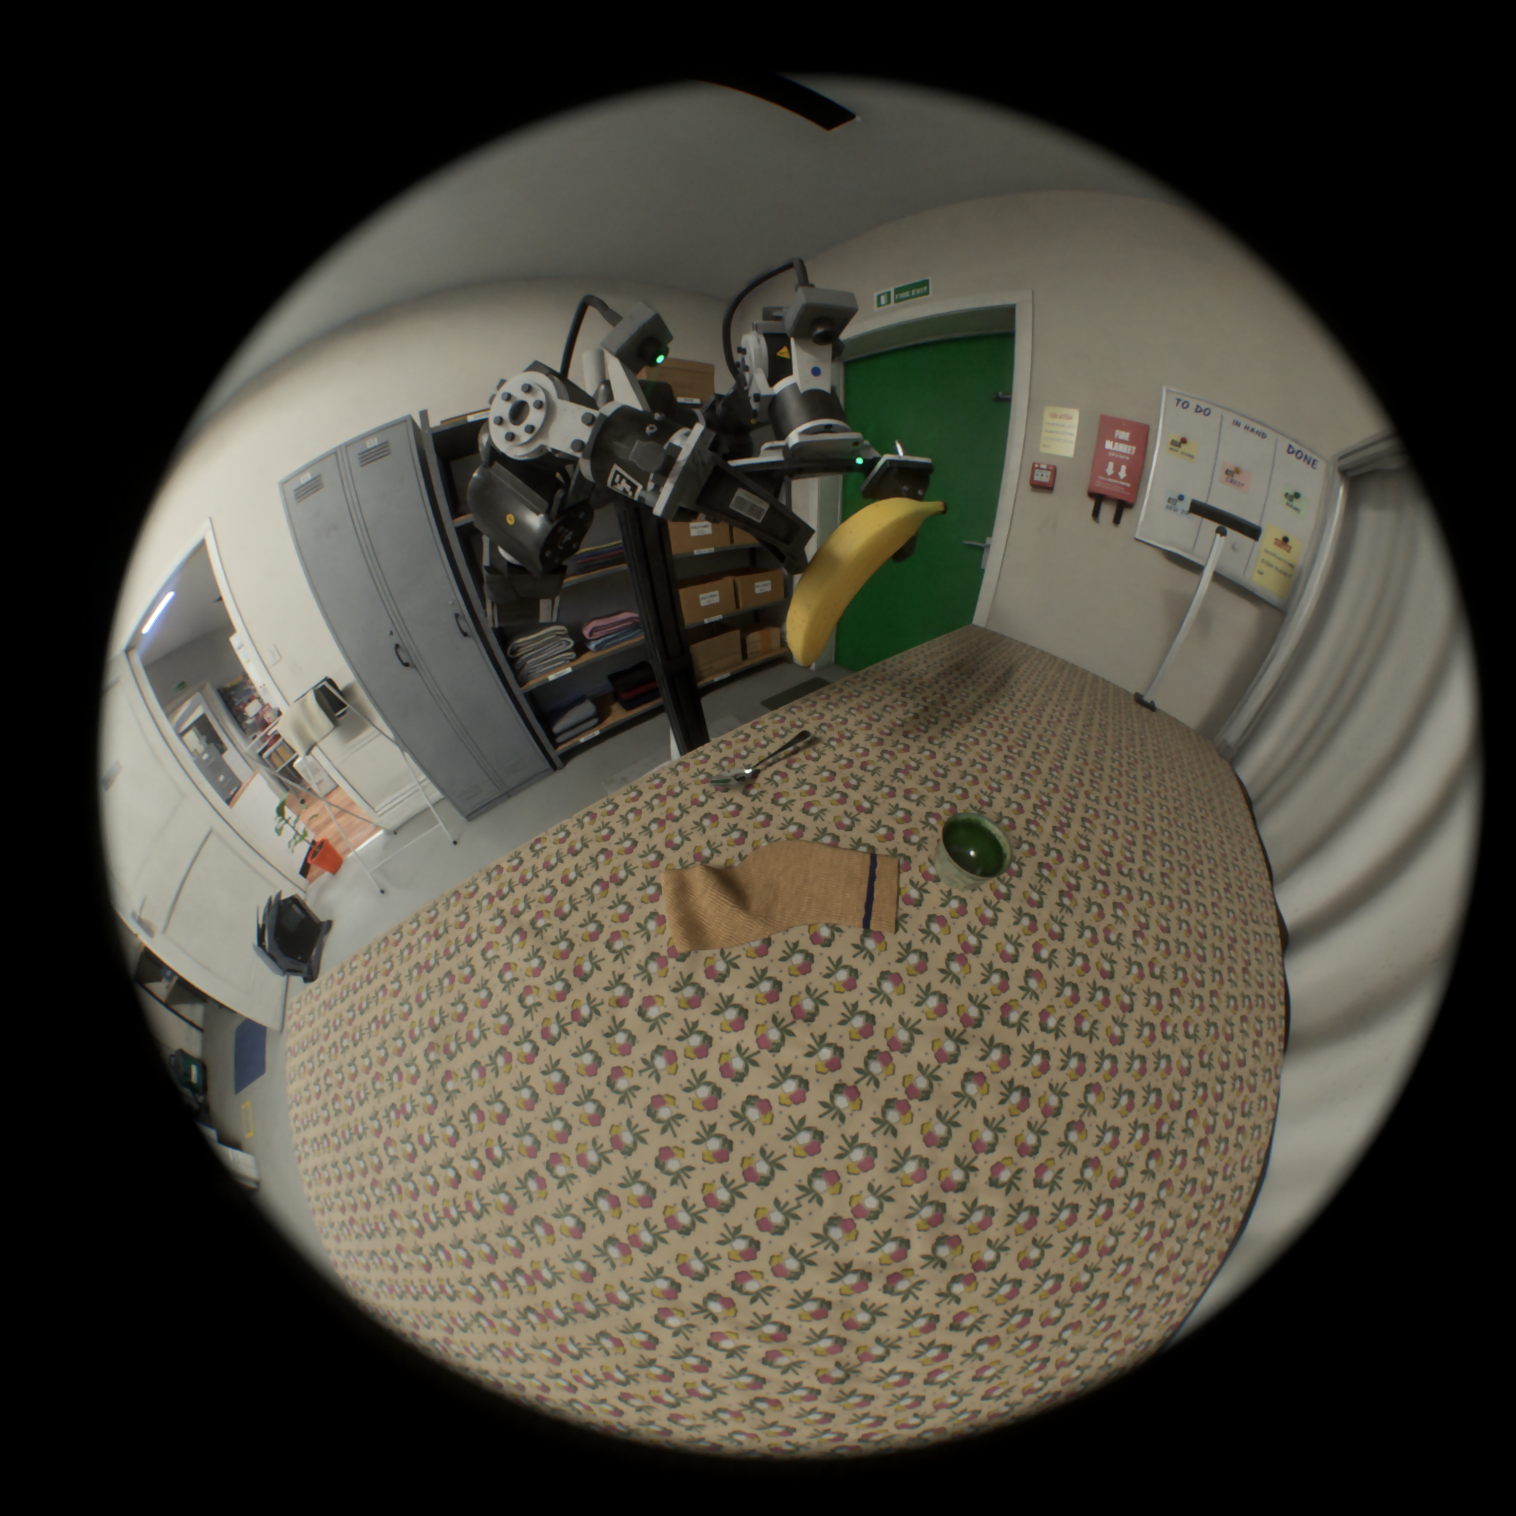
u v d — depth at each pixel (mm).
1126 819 285
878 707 472
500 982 175
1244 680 442
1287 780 173
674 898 235
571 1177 81
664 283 519
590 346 641
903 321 558
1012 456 718
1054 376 419
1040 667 626
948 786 344
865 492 194
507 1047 138
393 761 1027
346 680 686
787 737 418
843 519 1625
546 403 81
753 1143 118
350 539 343
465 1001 154
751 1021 180
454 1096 94
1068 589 861
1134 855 246
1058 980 175
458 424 415
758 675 2216
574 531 186
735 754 394
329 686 459
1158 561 551
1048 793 328
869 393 1018
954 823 250
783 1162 109
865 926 229
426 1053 108
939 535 1287
